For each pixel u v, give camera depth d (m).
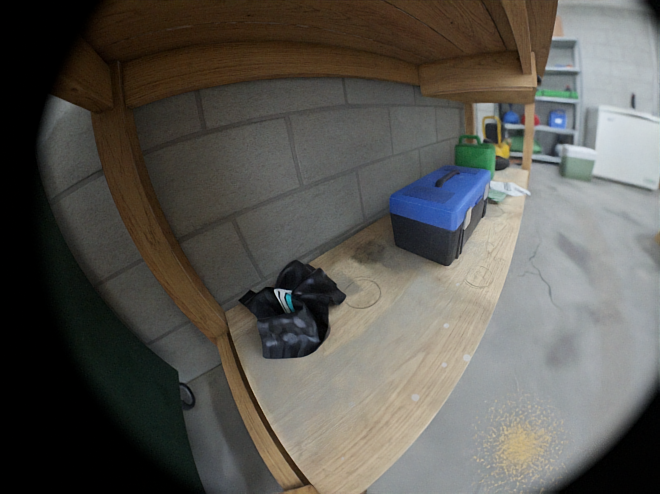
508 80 0.503
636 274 0.358
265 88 0.412
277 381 0.247
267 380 0.246
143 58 0.145
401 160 0.895
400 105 0.812
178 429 0.119
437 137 1.117
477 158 0.986
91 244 0.151
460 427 0.247
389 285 0.463
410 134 0.907
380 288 0.457
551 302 0.478
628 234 0.564
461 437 0.223
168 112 0.260
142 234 0.210
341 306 0.417
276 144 0.477
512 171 1.151
